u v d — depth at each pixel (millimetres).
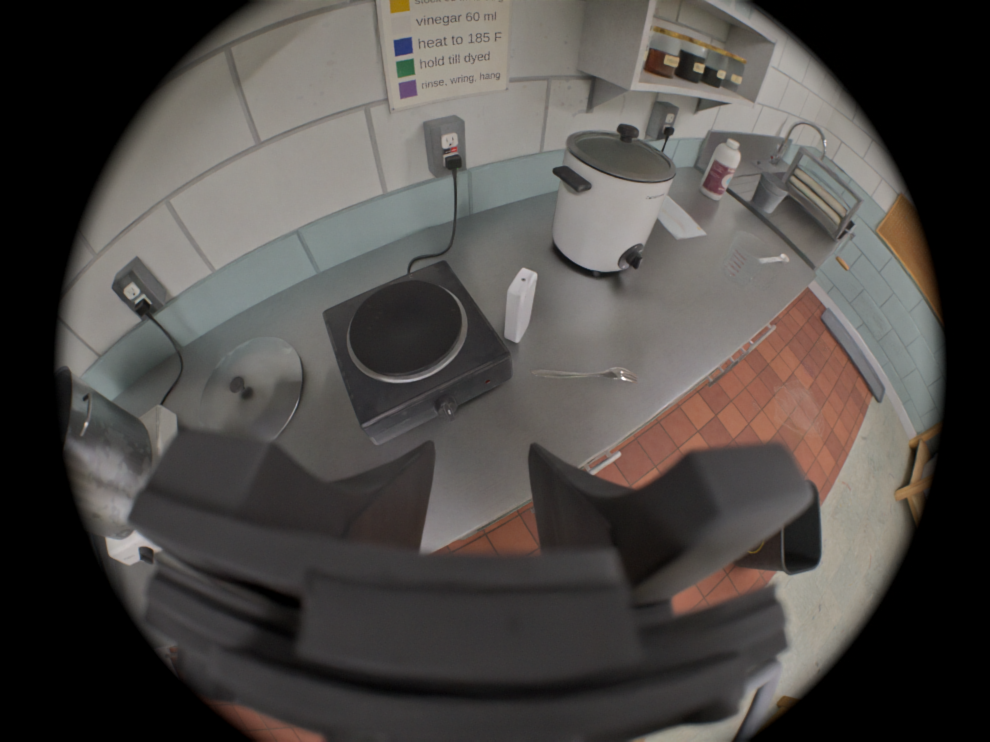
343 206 604
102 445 253
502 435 514
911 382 1324
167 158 304
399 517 89
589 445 509
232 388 487
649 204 530
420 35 386
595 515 66
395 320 512
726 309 665
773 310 677
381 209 661
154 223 365
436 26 381
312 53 329
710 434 1455
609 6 387
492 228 756
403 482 93
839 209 843
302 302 636
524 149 711
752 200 972
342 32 323
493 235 743
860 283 1599
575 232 625
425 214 734
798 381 1620
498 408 536
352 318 523
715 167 820
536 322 622
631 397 552
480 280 670
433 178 667
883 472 1285
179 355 523
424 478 123
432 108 527
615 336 613
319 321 612
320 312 623
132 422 350
